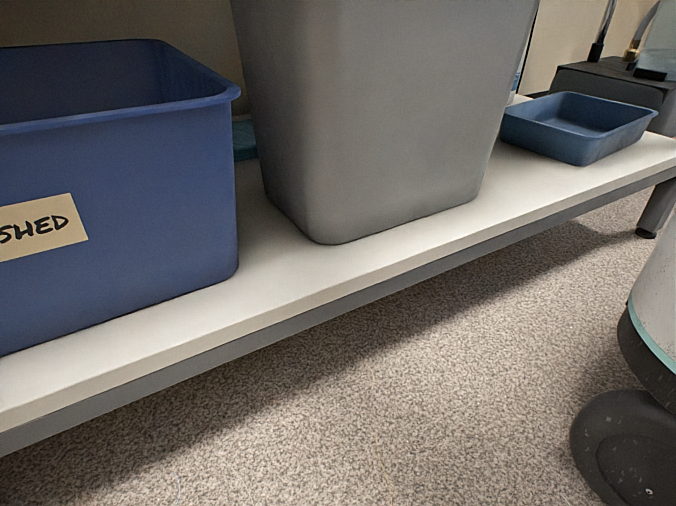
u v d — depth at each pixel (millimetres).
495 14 507
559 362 708
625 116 940
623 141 862
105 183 382
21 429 393
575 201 735
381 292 576
